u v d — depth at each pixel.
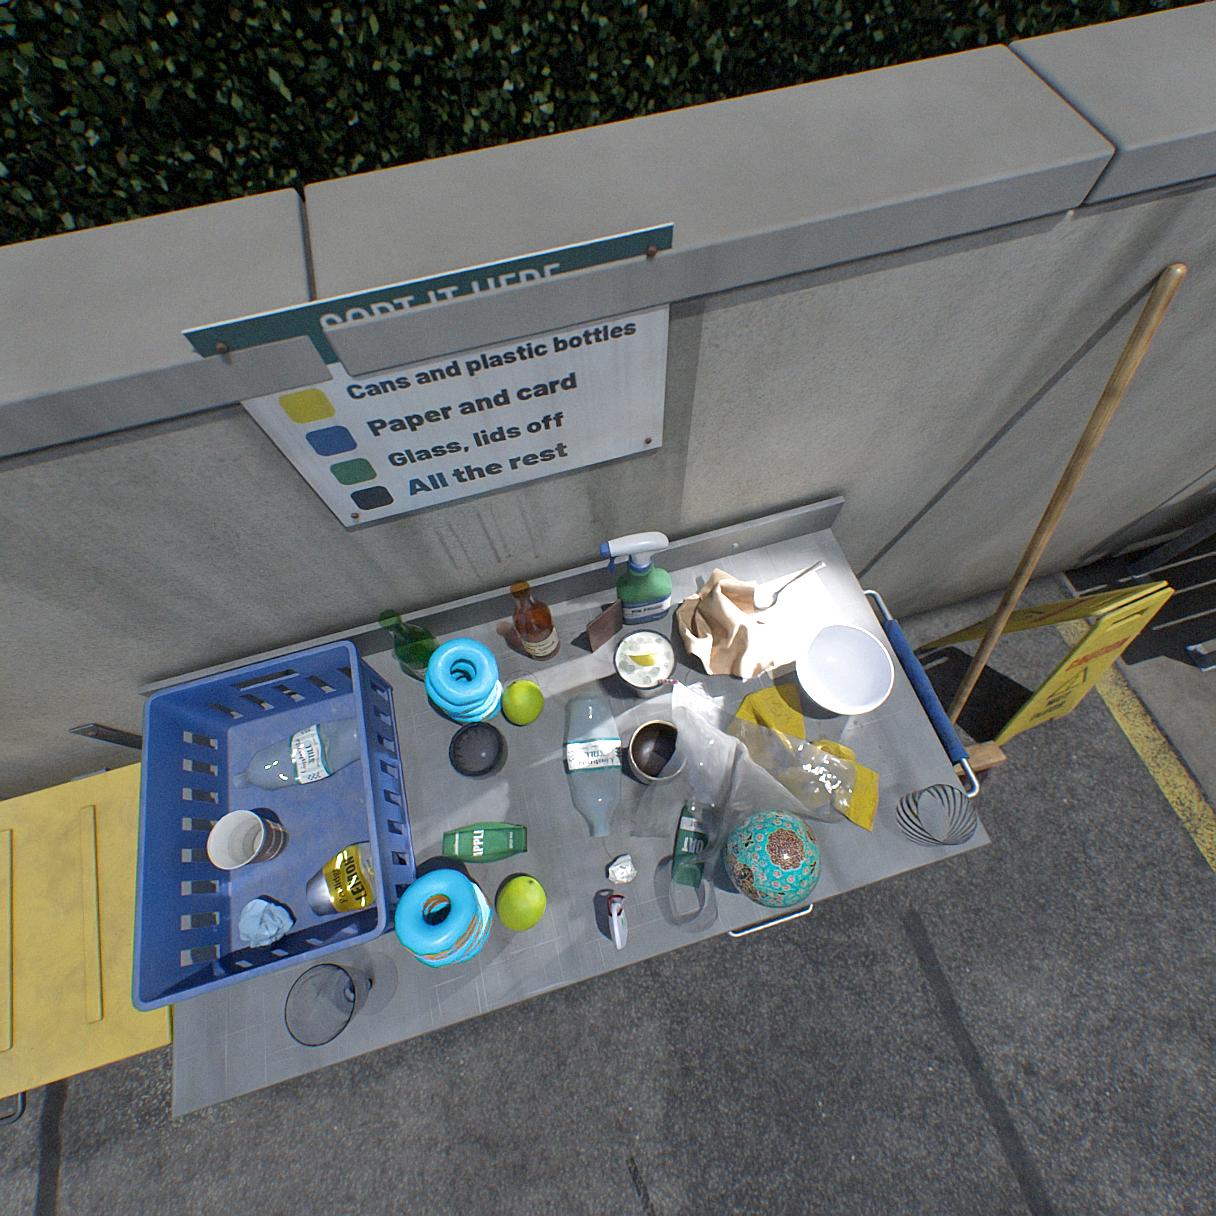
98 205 2.449
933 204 0.581
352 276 0.540
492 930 0.870
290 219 0.577
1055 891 1.649
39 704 0.934
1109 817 1.722
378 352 0.552
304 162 2.620
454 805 0.944
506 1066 1.523
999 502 1.328
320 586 0.868
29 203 2.483
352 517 0.742
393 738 0.963
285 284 0.540
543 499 0.836
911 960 1.592
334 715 1.004
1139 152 0.598
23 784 1.176
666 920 0.869
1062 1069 1.488
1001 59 0.655
